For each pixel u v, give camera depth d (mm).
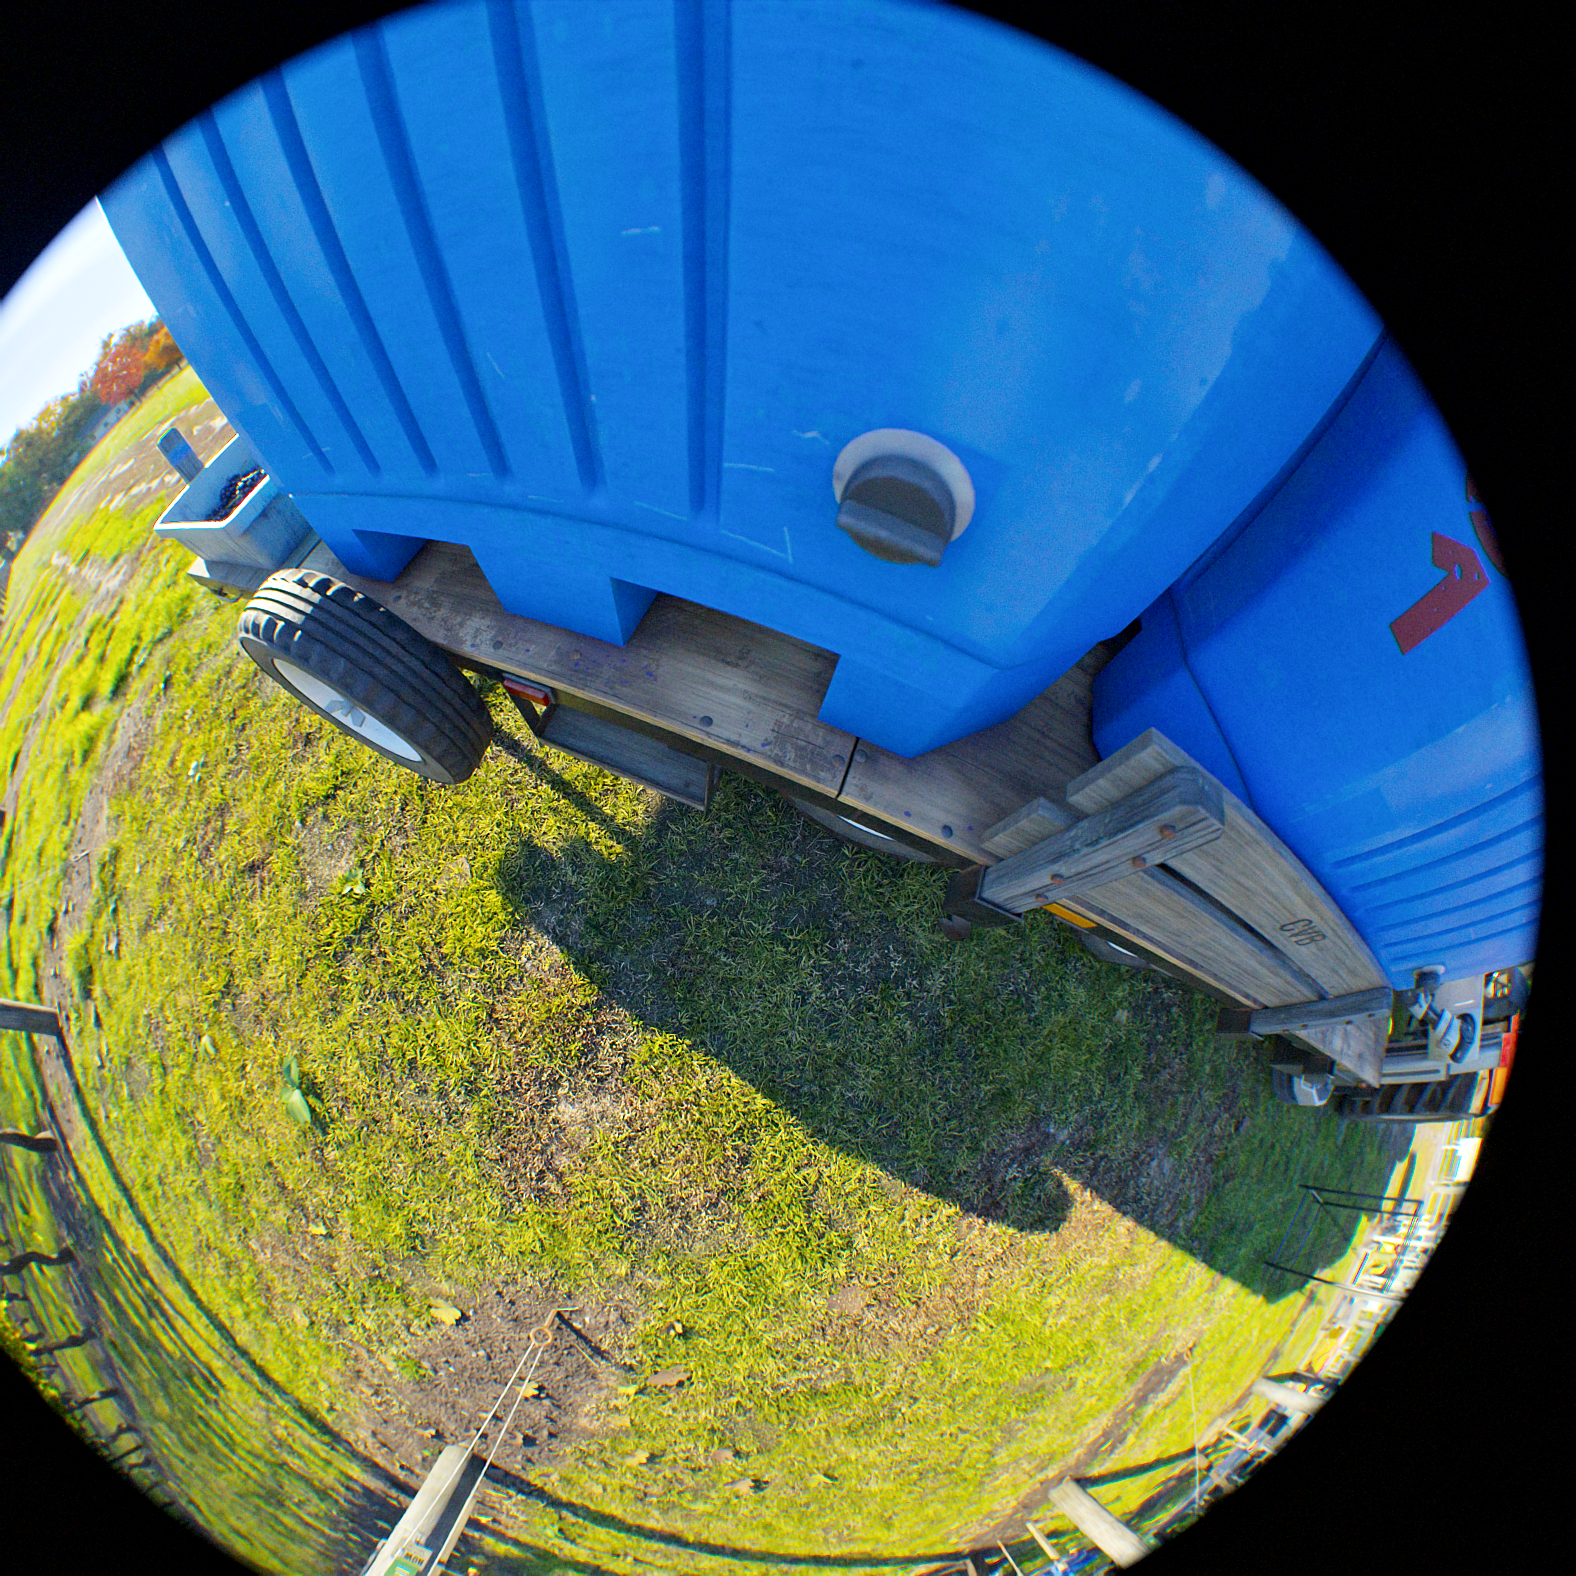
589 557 432
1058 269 69
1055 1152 874
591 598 500
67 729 1266
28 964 903
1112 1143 859
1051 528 200
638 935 1069
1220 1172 725
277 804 1167
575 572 463
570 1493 514
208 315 129
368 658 522
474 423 290
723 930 1070
